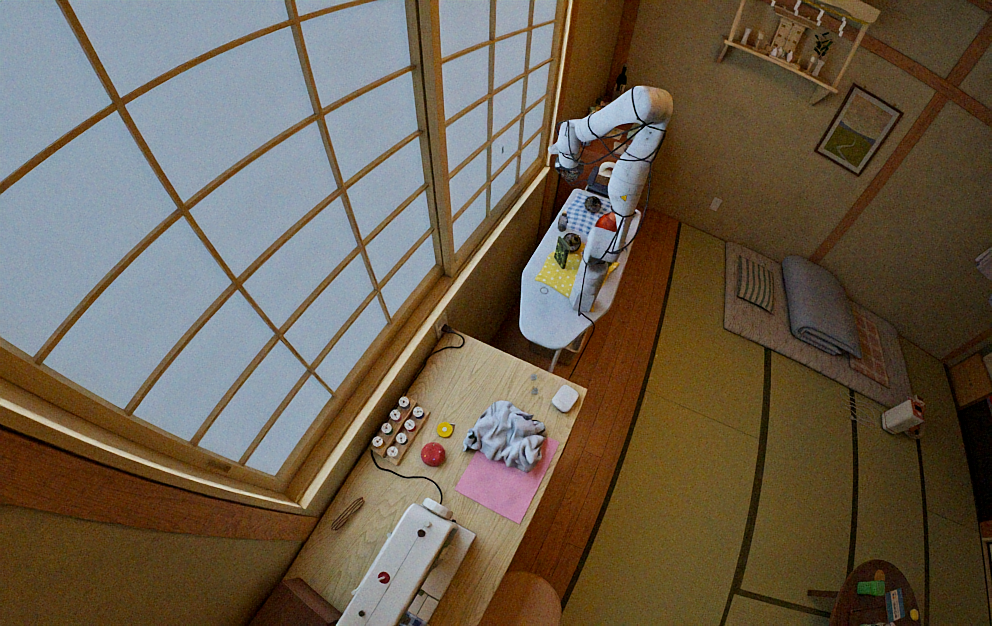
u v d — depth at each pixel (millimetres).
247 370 564
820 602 1121
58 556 207
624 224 901
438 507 684
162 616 373
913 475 1442
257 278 527
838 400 1827
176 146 311
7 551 150
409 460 986
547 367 1975
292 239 569
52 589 193
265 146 425
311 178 549
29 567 171
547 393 1125
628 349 2053
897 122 1253
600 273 1053
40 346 219
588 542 1439
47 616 181
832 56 1276
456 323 1363
